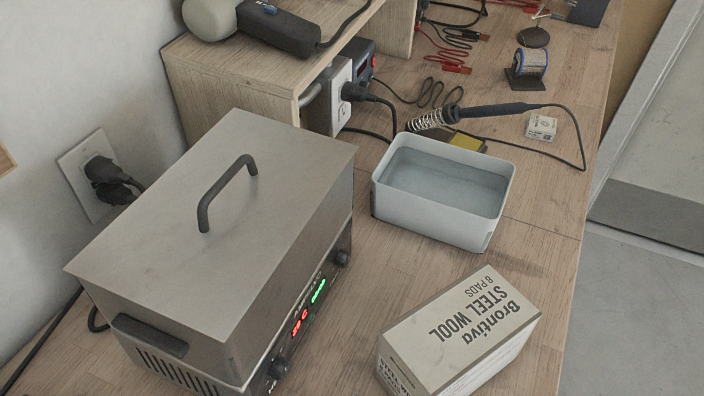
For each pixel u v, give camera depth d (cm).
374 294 67.5
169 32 67.8
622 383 152.5
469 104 98.3
